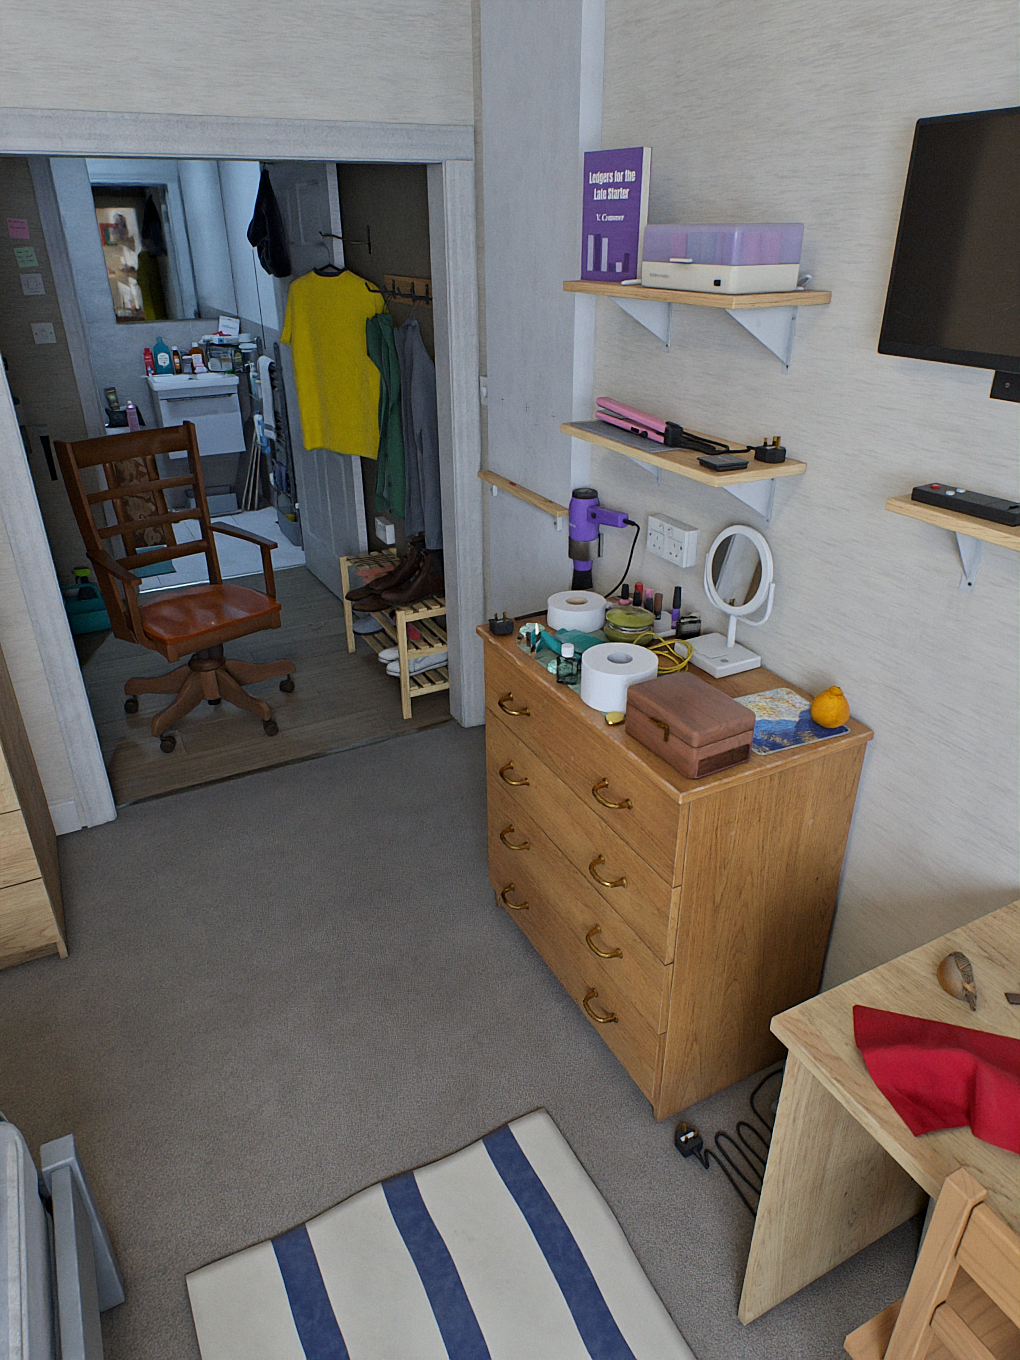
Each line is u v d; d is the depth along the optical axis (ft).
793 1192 4.644
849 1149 4.751
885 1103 3.595
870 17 4.534
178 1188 5.822
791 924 5.974
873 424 5.052
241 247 17.513
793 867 5.712
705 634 6.752
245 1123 6.240
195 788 9.952
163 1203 5.734
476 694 10.962
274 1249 5.444
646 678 5.598
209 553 11.685
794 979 6.282
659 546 6.931
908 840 5.482
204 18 7.094
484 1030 6.942
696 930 5.502
